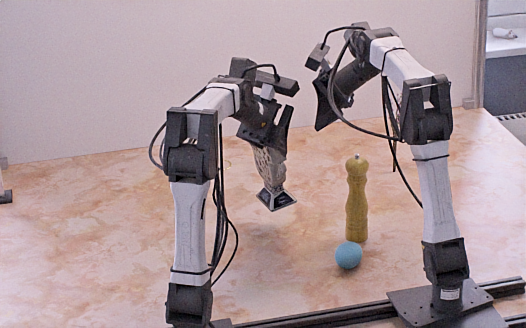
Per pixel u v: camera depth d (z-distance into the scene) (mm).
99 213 2593
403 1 2943
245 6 2840
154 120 2917
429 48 3024
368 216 2530
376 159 2817
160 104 2901
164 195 2670
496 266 2297
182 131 1887
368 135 2961
